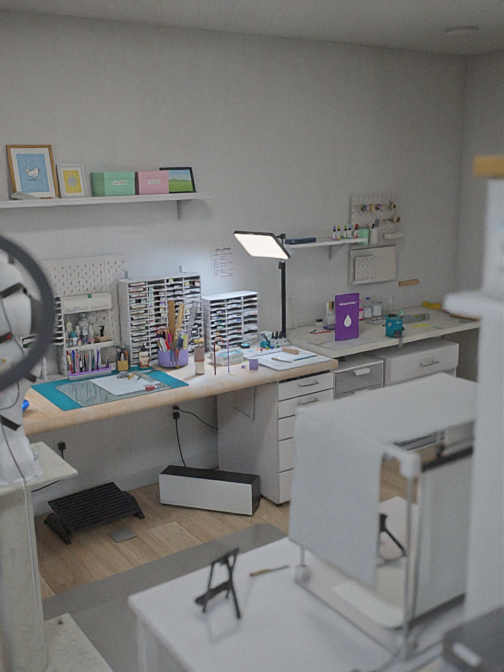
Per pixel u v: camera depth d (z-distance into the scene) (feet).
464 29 12.572
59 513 11.730
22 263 3.561
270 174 13.706
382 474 13.653
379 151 15.162
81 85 11.372
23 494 7.854
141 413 13.054
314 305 14.913
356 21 11.956
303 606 5.481
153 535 11.558
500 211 3.826
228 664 4.859
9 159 10.872
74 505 11.967
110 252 12.155
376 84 14.786
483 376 4.077
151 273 12.660
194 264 13.120
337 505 5.178
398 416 5.261
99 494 12.319
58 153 11.360
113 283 12.201
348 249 15.165
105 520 11.665
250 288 13.921
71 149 11.466
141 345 12.208
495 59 15.533
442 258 16.873
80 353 12.092
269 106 13.419
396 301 16.262
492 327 3.977
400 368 13.915
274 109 13.494
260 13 11.182
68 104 11.311
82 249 11.867
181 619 5.352
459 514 4.997
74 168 11.512
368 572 4.989
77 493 12.276
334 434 5.109
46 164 11.207
